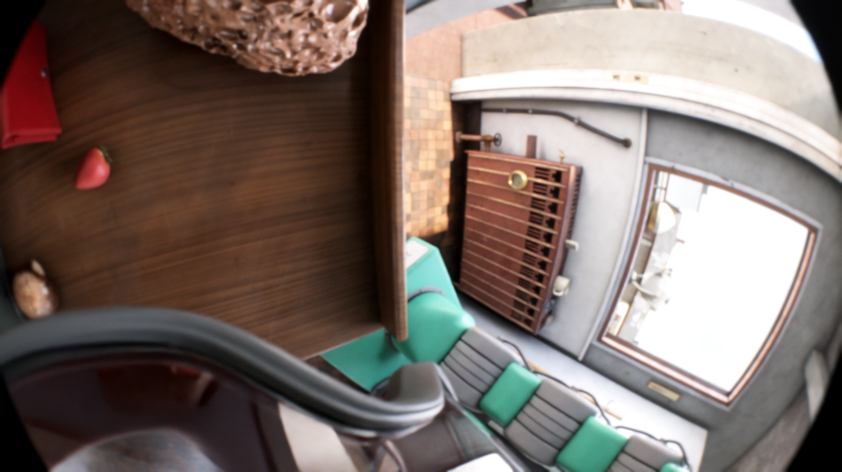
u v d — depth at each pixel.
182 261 0.134
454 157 1.530
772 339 0.292
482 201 1.380
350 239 0.212
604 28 0.685
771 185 0.320
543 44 0.933
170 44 0.086
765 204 0.357
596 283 1.070
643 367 0.872
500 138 1.302
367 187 0.207
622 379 0.975
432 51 1.213
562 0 1.259
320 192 0.185
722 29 0.271
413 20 0.341
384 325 0.249
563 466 0.206
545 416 0.259
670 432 0.599
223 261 0.154
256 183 0.155
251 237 0.163
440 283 0.541
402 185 0.185
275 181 0.163
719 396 0.492
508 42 1.069
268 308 0.183
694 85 0.452
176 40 0.088
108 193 0.088
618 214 0.931
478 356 0.371
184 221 0.130
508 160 1.185
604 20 0.668
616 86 0.691
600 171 0.959
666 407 0.739
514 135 1.273
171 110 0.104
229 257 0.156
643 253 2.480
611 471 0.162
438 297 0.504
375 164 0.193
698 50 0.409
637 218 0.860
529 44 0.987
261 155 0.152
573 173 0.965
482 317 1.612
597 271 1.059
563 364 1.182
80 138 0.062
